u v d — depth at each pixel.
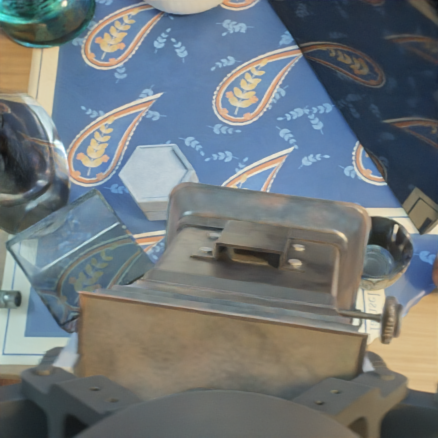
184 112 0.688
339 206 0.346
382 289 0.619
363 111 0.640
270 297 0.265
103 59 0.713
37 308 0.641
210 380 0.239
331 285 0.282
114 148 0.683
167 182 0.616
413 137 0.595
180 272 0.277
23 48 0.725
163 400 0.141
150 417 0.135
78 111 0.698
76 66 0.713
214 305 0.237
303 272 0.290
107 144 0.685
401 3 0.559
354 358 0.230
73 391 0.195
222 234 0.301
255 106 0.683
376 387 0.203
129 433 0.131
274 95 0.685
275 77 0.691
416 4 0.546
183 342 0.236
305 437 0.129
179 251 0.299
